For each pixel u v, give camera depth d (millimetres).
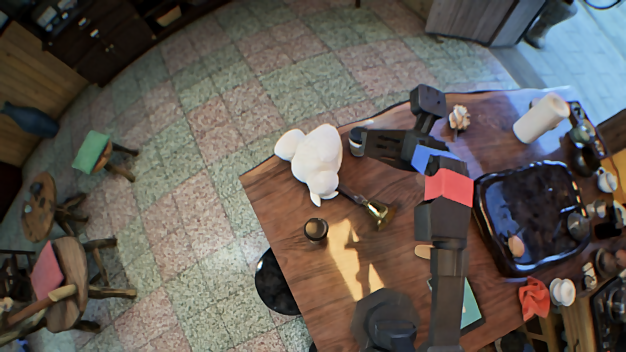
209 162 1404
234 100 1283
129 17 720
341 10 980
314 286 776
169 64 1204
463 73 1041
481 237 685
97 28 656
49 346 1854
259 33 1103
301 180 671
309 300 786
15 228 1651
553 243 608
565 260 606
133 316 1675
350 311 780
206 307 1606
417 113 249
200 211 1481
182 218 1500
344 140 667
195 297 1600
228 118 1321
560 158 553
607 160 463
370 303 759
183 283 1589
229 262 1534
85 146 1009
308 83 1215
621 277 613
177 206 1485
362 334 780
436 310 316
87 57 844
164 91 1277
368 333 725
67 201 1435
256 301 1567
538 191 576
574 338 844
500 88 1021
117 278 1631
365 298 758
